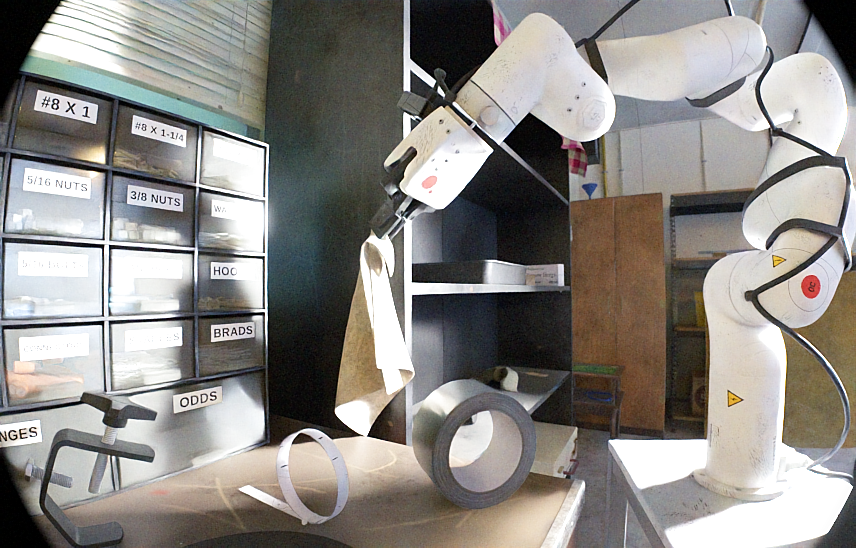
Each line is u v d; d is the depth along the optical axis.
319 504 0.380
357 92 0.638
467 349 1.527
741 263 0.467
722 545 0.367
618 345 3.022
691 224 3.354
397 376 0.493
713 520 0.416
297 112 0.709
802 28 1.863
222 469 0.449
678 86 0.465
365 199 0.627
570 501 0.378
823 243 0.387
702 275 3.308
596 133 0.455
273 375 0.732
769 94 0.498
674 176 3.421
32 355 0.311
